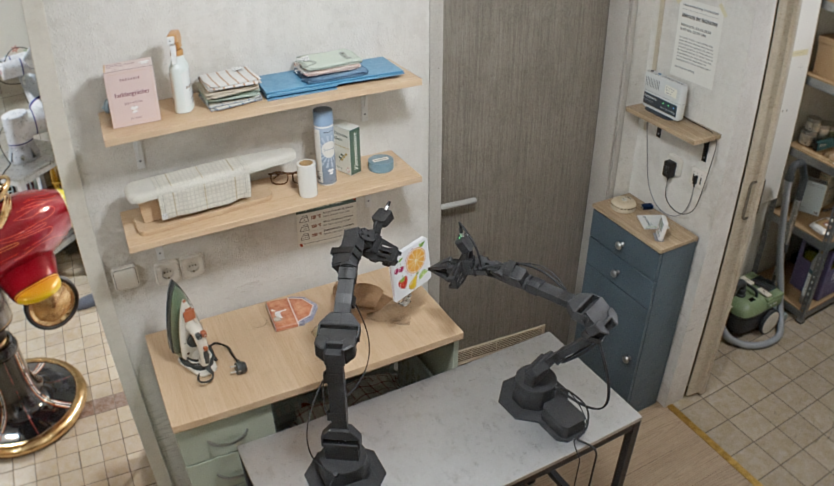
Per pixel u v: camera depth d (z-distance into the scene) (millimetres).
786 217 3291
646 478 2731
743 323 3412
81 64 1712
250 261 2244
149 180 1849
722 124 2417
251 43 1917
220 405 1901
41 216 2669
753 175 2545
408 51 2167
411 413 2031
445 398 2085
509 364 2215
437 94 2291
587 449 1933
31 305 2673
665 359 2961
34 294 2504
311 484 1788
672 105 2500
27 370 2911
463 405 2060
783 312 3534
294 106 1833
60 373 3159
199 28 1825
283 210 1963
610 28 2620
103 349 3399
